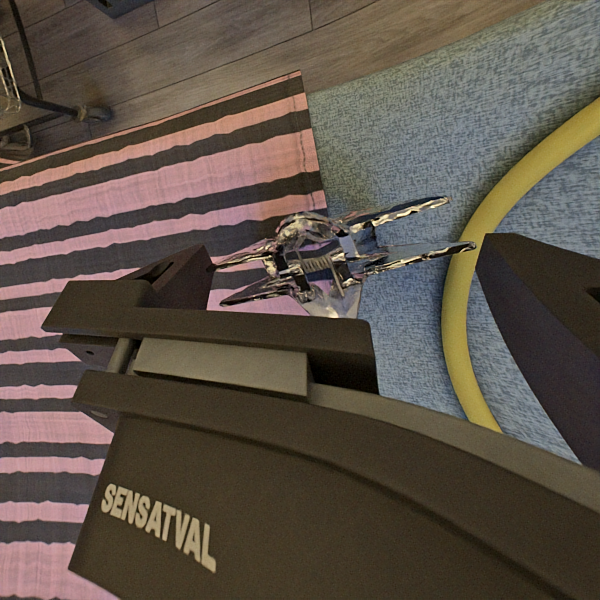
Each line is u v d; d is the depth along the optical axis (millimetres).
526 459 58
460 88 143
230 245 184
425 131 148
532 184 137
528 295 89
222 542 56
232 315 78
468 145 144
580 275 89
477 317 151
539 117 139
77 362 234
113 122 1193
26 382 253
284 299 177
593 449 92
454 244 106
